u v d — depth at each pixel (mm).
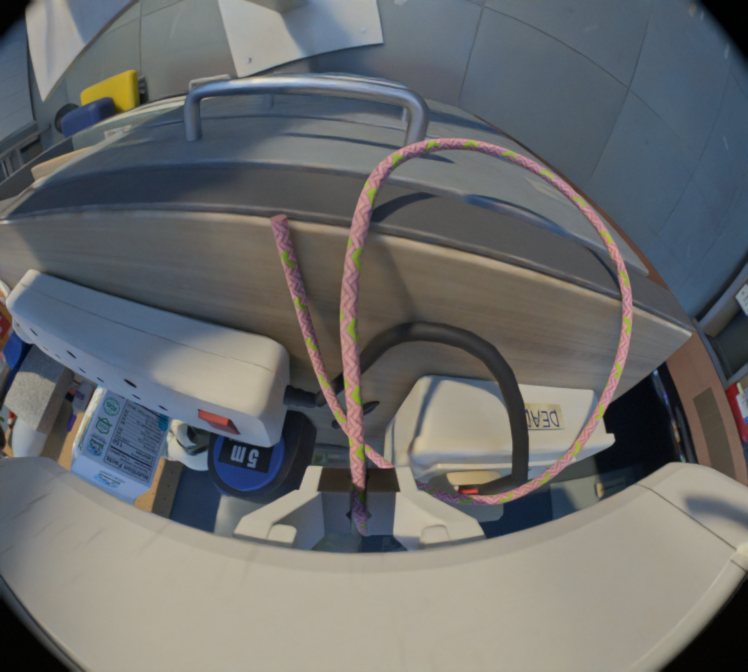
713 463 59
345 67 584
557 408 115
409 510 63
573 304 84
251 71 572
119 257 86
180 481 343
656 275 149
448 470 116
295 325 108
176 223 74
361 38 503
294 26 469
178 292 99
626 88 410
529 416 111
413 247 76
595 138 592
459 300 89
